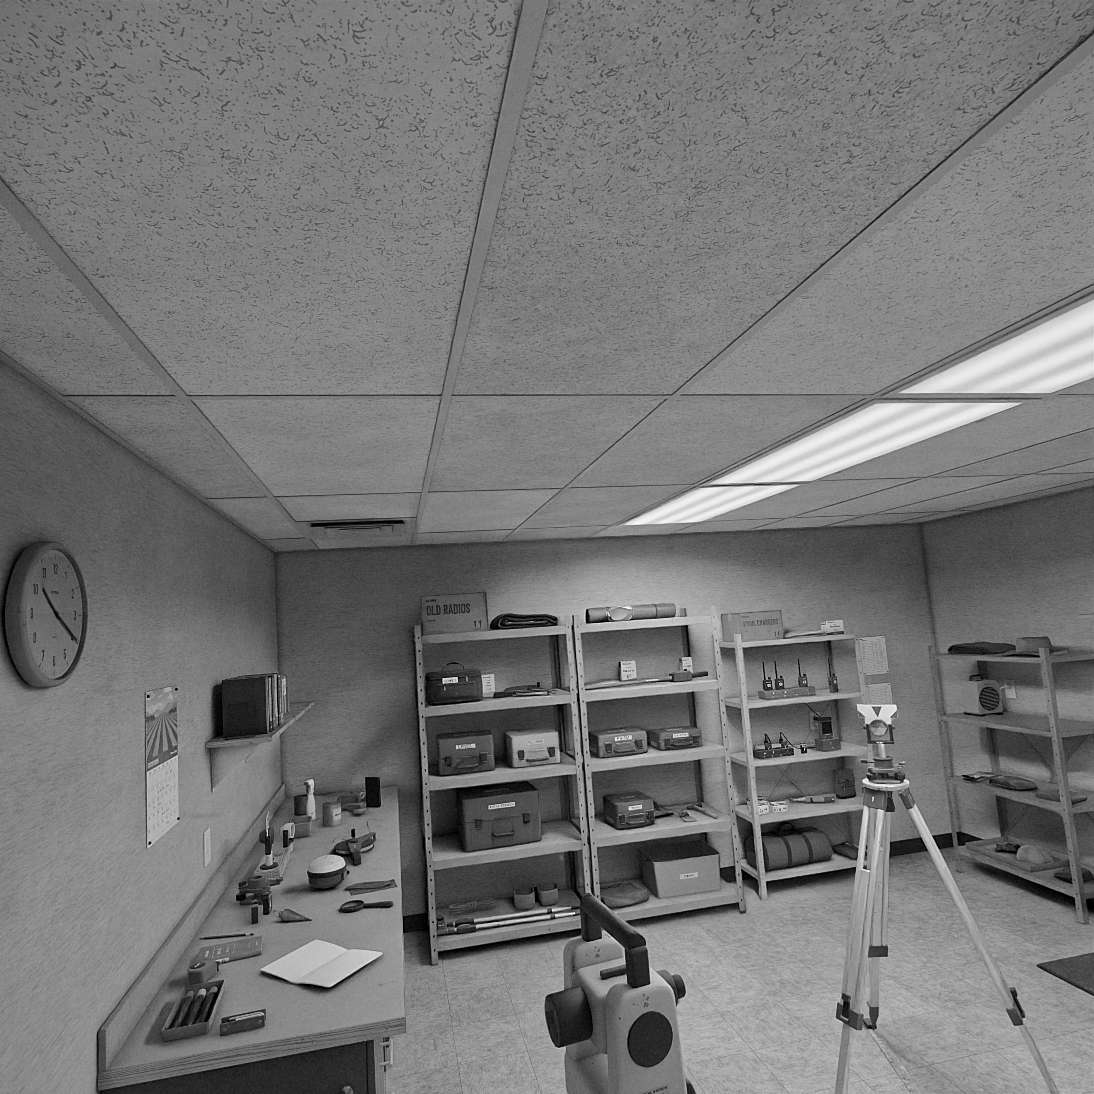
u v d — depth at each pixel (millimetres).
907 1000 3263
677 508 3830
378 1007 1819
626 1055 821
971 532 5016
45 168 841
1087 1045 2853
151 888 2027
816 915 4224
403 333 1374
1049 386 2016
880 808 2626
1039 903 4174
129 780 1901
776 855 4599
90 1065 1591
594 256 1134
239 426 1884
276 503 2937
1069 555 4302
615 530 4654
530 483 2913
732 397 1922
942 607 5313
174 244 1017
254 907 2425
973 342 1642
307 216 973
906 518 5148
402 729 4532
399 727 4529
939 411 2204
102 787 1726
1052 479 3790
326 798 4254
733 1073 2834
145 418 1767
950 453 2905
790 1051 2949
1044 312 1483
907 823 5168
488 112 801
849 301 1371
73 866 1555
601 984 896
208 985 1957
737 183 967
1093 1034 2920
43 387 1507
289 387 1621
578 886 4633
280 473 2439
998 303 1430
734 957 3782
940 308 1434
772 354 1628
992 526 4840
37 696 1434
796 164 934
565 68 745
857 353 1660
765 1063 2883
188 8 644
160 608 2224
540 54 725
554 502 3413
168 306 1199
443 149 857
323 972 1998
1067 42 758
